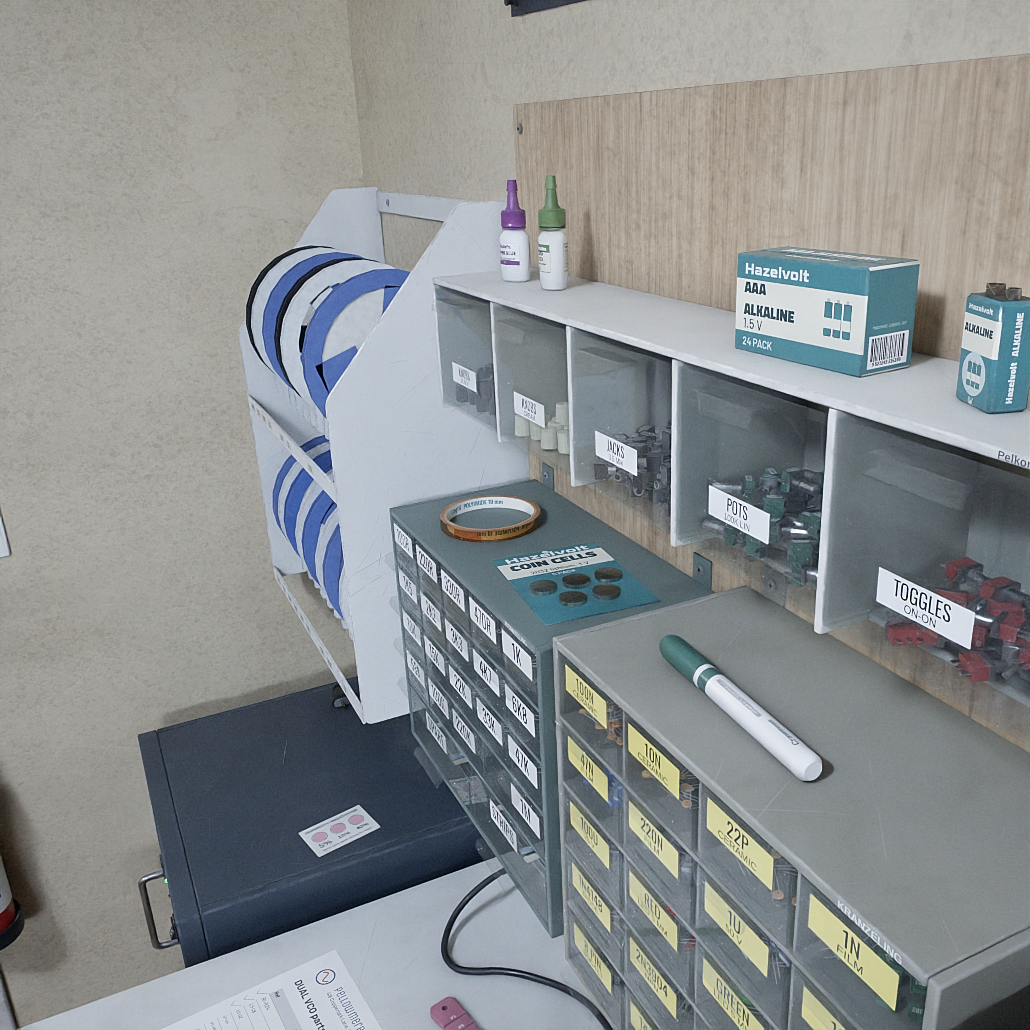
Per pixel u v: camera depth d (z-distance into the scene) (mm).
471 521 870
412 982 956
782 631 617
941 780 473
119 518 1313
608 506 843
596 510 865
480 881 1081
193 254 1253
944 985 363
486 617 727
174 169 1214
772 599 655
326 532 1098
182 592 1381
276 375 1223
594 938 660
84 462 1273
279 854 1076
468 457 970
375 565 962
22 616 1298
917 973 371
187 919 994
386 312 890
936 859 424
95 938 1487
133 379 1268
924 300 496
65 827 1413
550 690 662
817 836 440
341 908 1071
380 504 945
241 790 1186
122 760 1419
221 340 1300
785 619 632
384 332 895
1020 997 389
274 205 1277
